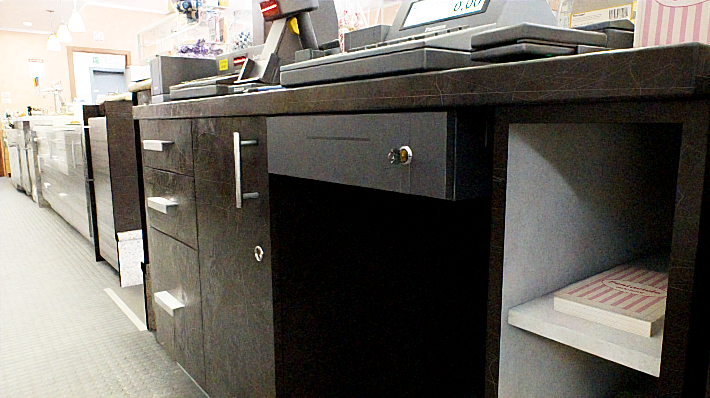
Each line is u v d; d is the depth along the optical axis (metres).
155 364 1.677
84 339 1.877
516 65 0.464
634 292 0.565
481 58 0.541
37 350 1.788
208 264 1.199
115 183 2.430
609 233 0.707
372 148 0.645
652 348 0.465
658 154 0.782
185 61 1.407
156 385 1.541
